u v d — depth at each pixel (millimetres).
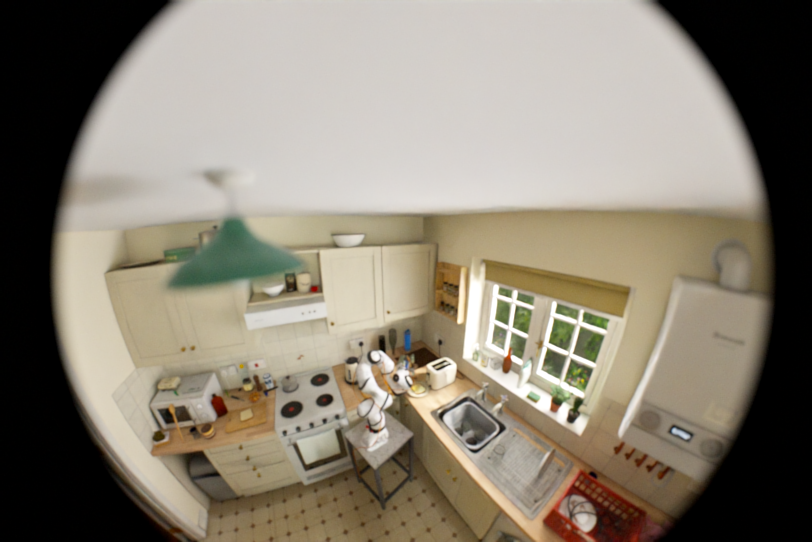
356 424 1563
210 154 225
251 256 315
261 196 602
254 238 362
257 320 1170
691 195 295
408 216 2087
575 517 586
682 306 428
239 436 1046
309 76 124
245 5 54
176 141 163
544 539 545
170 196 390
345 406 1465
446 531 1097
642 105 112
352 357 1778
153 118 109
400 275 1834
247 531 883
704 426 316
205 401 1059
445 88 150
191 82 92
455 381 1771
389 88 150
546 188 515
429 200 891
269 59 98
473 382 1745
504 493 811
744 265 285
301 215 1520
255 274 299
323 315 1403
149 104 91
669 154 173
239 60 90
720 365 310
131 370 777
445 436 1220
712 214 394
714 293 342
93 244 586
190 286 238
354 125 216
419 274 1941
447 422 1435
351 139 255
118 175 180
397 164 377
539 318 1362
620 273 776
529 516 668
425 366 1999
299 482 1417
